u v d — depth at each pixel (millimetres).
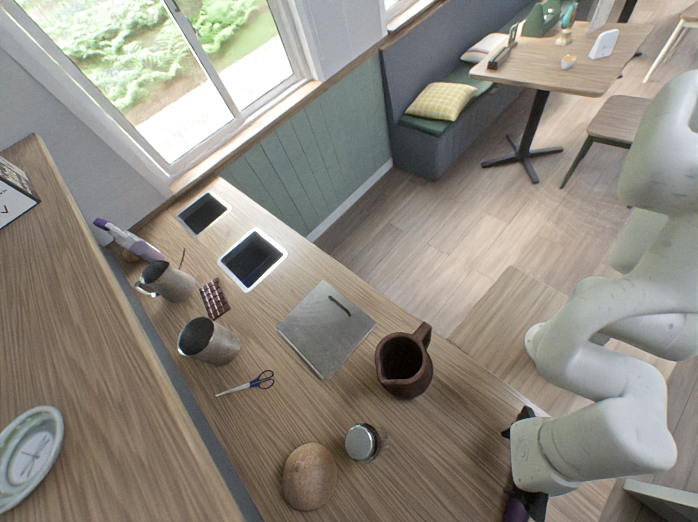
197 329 805
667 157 288
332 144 1873
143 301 1039
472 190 2144
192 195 1335
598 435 320
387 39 1759
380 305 818
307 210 2012
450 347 713
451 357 700
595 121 1628
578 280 1617
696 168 276
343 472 625
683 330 411
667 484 1122
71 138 995
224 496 261
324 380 740
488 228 1934
